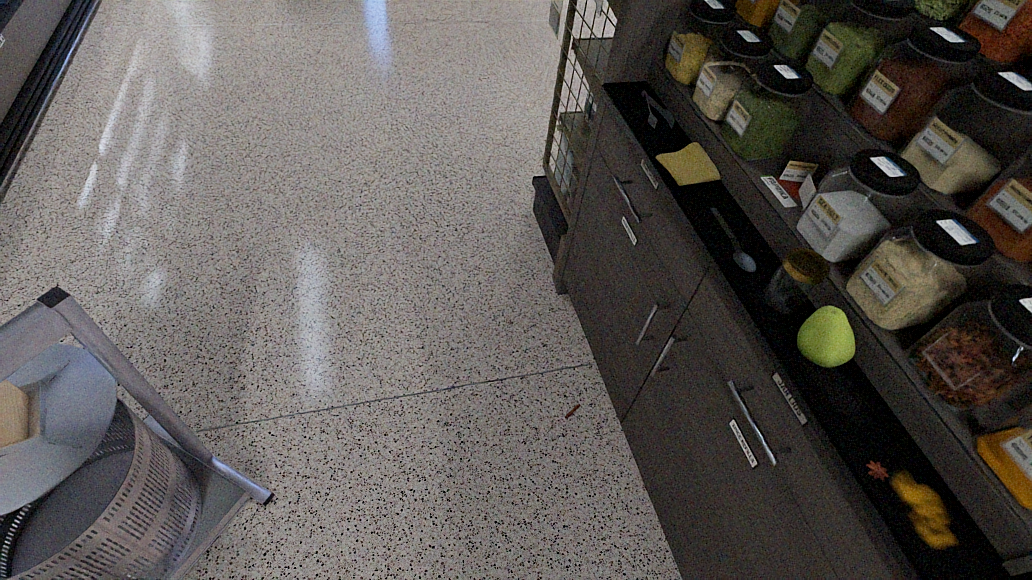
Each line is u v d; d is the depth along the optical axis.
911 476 0.773
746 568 1.111
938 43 0.845
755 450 1.028
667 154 1.205
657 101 1.369
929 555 0.703
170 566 1.287
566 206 2.039
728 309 1.051
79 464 1.071
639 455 1.561
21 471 1.052
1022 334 0.668
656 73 1.376
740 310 0.970
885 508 0.738
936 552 0.707
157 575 1.259
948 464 0.763
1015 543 0.691
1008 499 0.699
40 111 2.492
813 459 0.882
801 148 1.111
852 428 0.814
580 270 1.830
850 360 0.897
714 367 1.125
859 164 0.860
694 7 1.210
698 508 1.270
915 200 0.891
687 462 1.291
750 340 0.998
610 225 1.539
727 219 1.098
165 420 1.337
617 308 1.571
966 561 0.703
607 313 1.650
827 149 1.048
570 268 1.927
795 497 0.937
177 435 1.399
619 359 1.608
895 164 0.867
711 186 1.164
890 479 0.767
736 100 1.100
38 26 2.601
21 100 2.358
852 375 0.877
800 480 0.919
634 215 1.291
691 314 1.184
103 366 1.146
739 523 1.114
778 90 1.022
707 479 1.213
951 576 0.689
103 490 1.405
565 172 2.127
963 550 0.712
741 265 1.015
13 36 2.400
